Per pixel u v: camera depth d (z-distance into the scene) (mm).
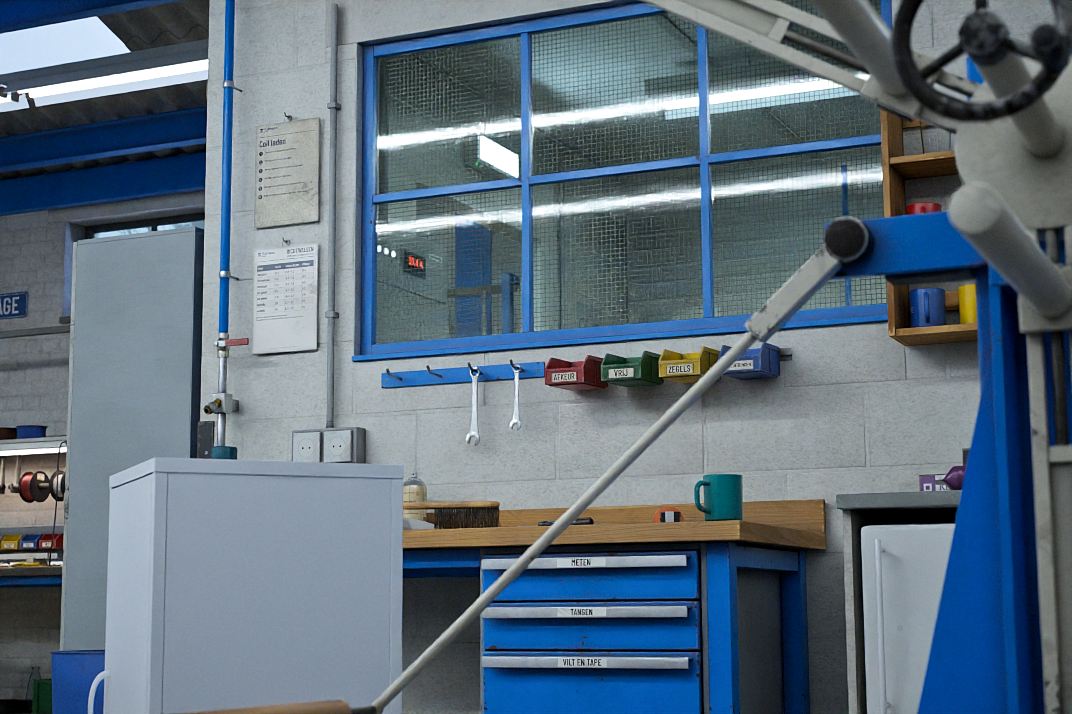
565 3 4546
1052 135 1551
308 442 4625
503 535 3669
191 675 2582
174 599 2587
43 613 8865
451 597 4458
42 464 8990
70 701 4299
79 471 5108
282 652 2643
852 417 4083
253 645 2626
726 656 3483
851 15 1441
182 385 4994
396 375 4604
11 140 8808
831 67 1703
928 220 1783
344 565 2702
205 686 2588
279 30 4920
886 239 1799
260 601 2640
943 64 1314
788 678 3962
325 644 2672
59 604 8828
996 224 1220
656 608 3513
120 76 7138
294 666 2647
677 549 3562
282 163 4838
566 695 3601
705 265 4324
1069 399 1731
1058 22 1278
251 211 4879
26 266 9209
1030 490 1735
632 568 3577
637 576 3571
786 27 1730
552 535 1890
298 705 1803
